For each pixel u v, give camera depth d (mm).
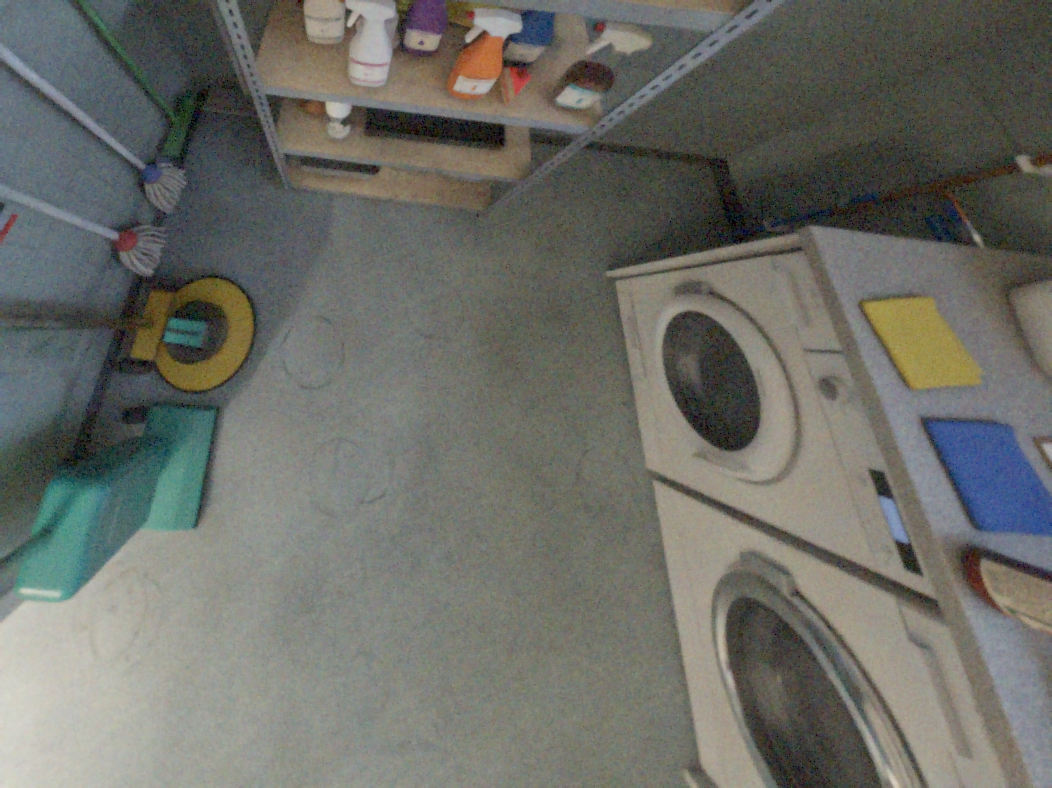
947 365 835
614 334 1652
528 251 1793
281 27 1146
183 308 1437
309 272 1723
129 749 1130
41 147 1059
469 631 1255
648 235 1844
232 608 1261
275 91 1073
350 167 1841
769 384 1032
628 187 1948
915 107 1296
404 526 1362
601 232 1843
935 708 720
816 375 968
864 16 1127
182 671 1199
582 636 1258
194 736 1144
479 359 1595
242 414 1489
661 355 1384
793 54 1288
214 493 1385
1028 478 753
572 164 1994
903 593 828
